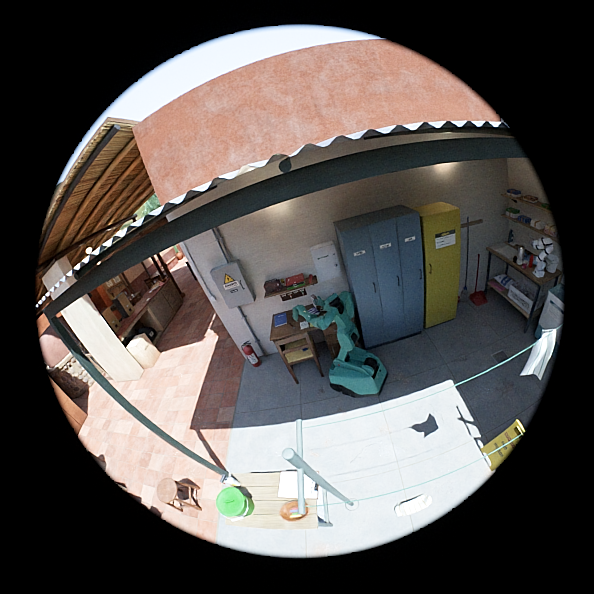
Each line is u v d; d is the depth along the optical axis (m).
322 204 2.544
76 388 3.967
